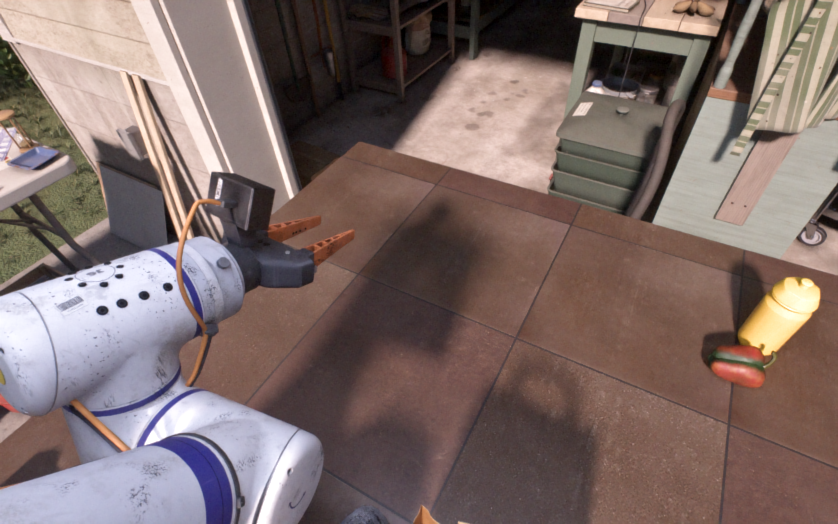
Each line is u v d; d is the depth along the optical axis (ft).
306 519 2.327
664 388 2.777
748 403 2.694
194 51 4.332
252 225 1.552
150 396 1.358
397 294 3.367
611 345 3.003
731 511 2.296
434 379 2.866
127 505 0.862
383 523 2.194
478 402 2.749
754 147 4.593
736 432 2.575
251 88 5.049
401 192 4.239
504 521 2.294
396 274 3.509
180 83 4.457
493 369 2.904
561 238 3.738
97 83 5.511
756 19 5.745
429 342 3.062
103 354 1.193
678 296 3.276
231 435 1.226
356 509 2.265
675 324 3.106
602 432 2.598
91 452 1.361
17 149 4.804
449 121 9.787
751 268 3.445
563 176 6.121
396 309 3.268
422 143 9.195
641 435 2.579
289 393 2.828
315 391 2.832
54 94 6.320
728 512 2.293
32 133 9.886
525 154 8.804
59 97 6.303
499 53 12.283
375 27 9.469
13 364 1.053
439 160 8.746
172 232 7.517
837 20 3.421
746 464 2.453
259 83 4.999
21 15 5.368
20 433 2.696
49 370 1.094
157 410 1.358
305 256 1.733
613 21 5.951
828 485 2.367
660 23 5.713
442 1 10.439
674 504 2.326
